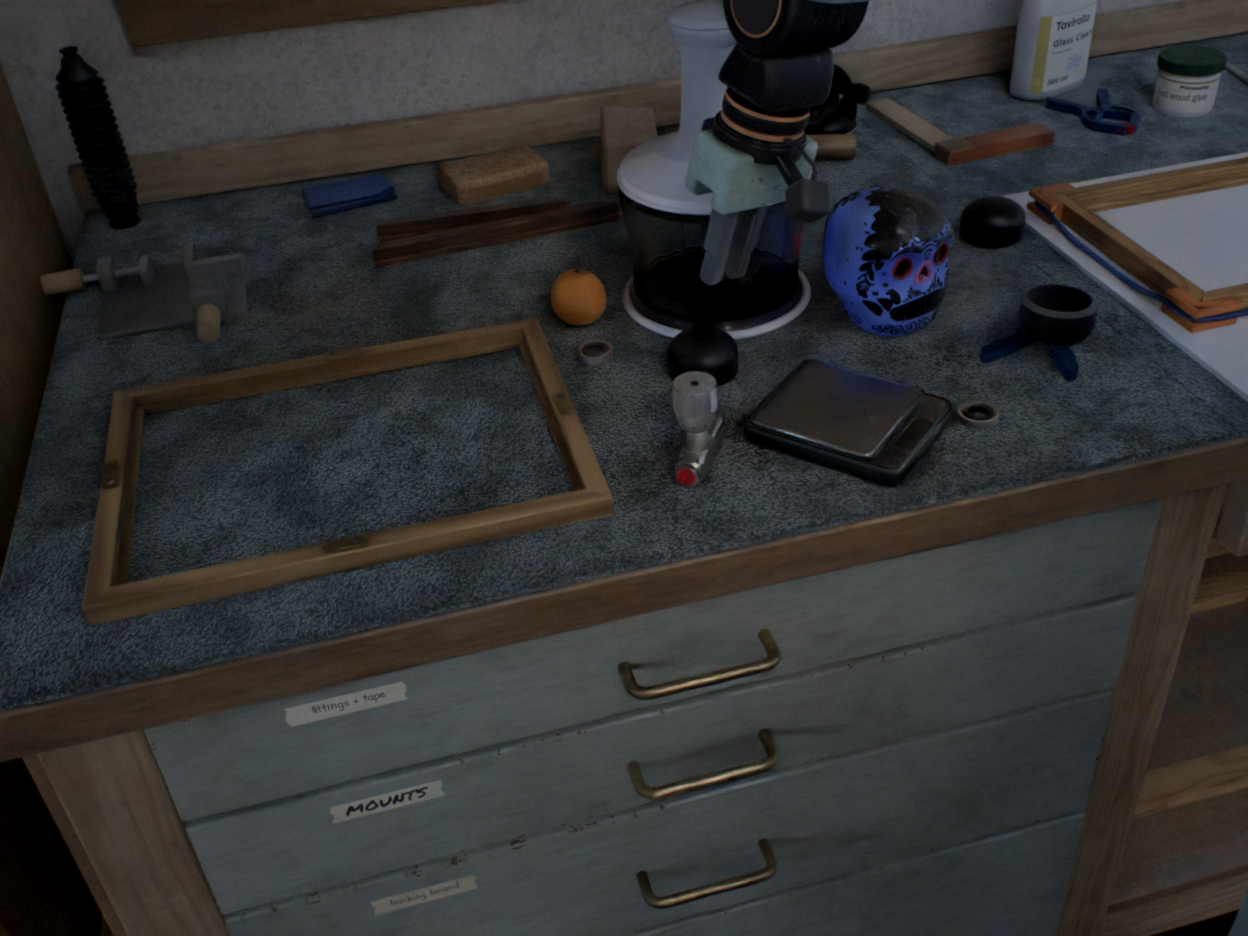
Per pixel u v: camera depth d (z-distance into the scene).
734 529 0.864
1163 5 1.592
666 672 0.921
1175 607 1.065
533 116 1.447
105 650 0.802
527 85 1.470
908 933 1.215
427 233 1.278
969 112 1.472
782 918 1.144
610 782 0.974
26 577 0.867
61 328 1.162
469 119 1.429
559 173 1.399
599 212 1.275
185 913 0.956
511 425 0.988
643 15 1.460
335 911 0.973
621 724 0.940
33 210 1.297
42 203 1.341
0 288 1.126
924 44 1.527
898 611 0.950
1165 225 1.190
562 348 1.082
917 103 1.506
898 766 1.060
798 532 0.863
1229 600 1.685
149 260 1.224
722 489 0.903
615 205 1.277
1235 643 1.631
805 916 1.152
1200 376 0.986
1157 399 0.964
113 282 1.200
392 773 0.912
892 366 1.026
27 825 1.401
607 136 1.319
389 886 0.974
